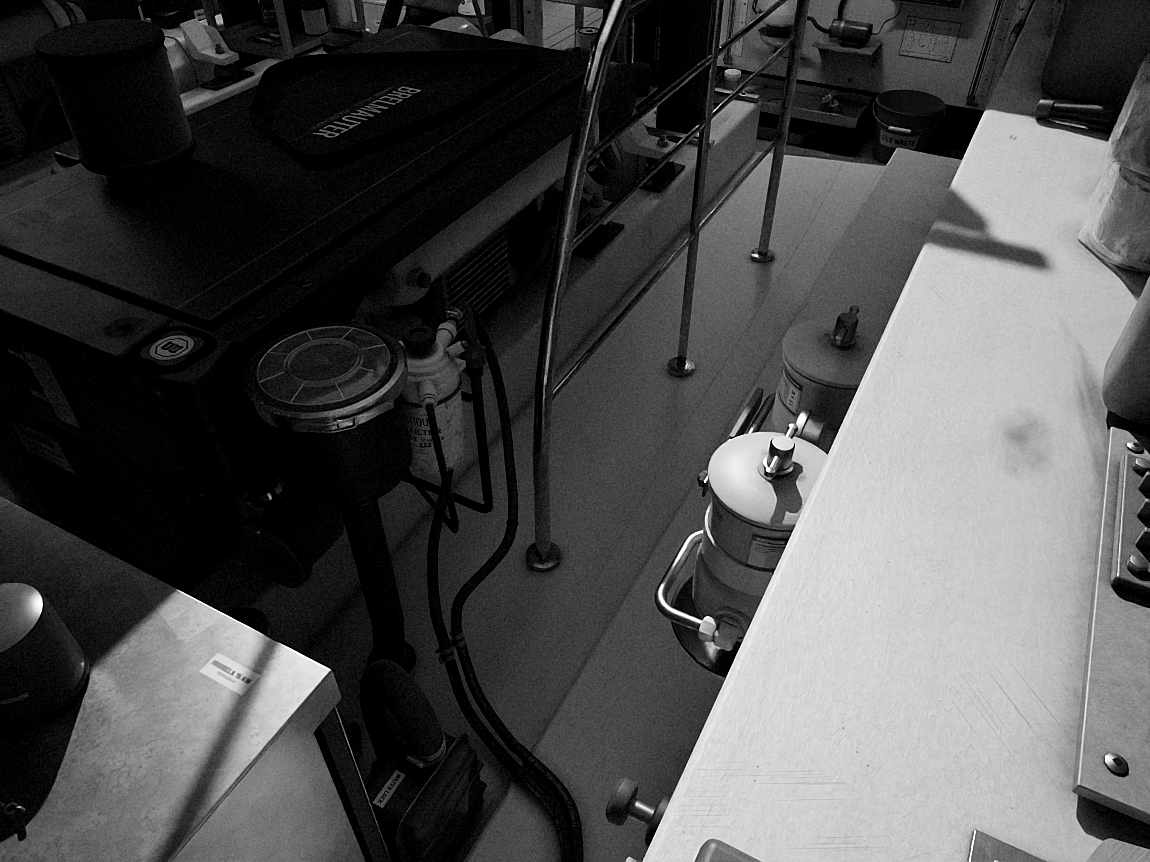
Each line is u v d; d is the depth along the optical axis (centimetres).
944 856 35.6
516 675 143.0
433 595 128.2
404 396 114.4
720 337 217.4
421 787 110.4
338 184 131.5
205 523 131.8
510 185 159.3
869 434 55.5
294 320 110.3
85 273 111.8
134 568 81.7
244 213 124.4
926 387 59.2
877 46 363.0
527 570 160.9
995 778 38.1
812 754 38.9
